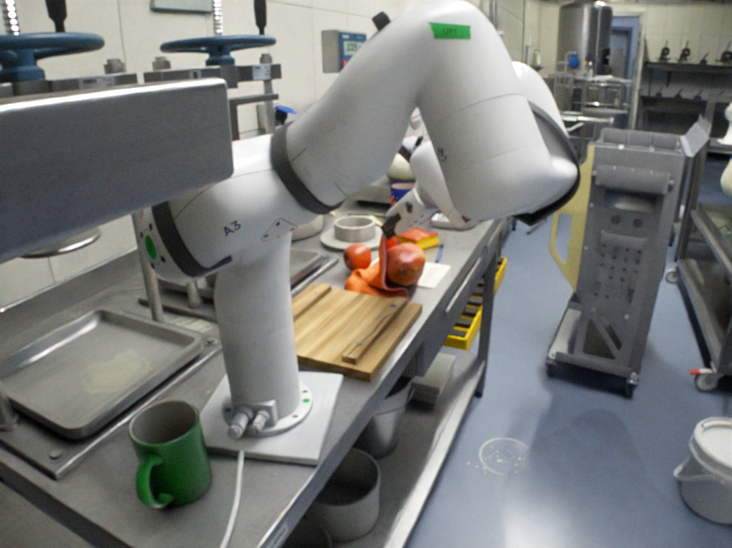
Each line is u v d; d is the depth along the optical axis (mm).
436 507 1524
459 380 1837
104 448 602
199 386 733
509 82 351
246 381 598
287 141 418
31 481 543
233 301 559
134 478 556
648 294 1794
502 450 1750
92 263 1052
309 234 1345
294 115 1716
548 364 2122
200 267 443
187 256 436
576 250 1894
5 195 78
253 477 563
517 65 450
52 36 501
